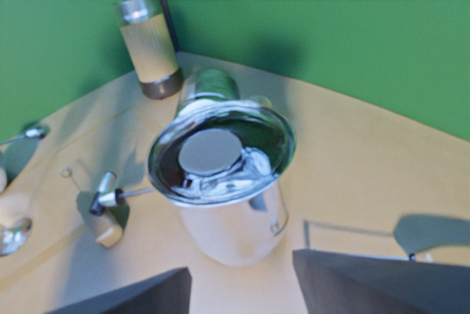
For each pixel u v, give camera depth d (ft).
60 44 1.881
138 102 1.790
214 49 2.170
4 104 1.757
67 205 1.054
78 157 1.364
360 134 1.079
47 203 1.089
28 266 0.807
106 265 0.782
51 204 1.078
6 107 1.778
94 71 2.224
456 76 0.821
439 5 0.741
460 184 0.755
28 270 0.792
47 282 0.745
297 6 1.260
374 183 0.856
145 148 1.294
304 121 1.229
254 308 0.614
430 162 0.867
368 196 0.819
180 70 1.703
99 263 0.791
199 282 0.698
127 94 1.975
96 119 1.726
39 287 0.732
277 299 0.622
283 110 1.340
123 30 1.369
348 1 1.017
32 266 0.805
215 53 2.196
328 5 1.112
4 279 0.772
